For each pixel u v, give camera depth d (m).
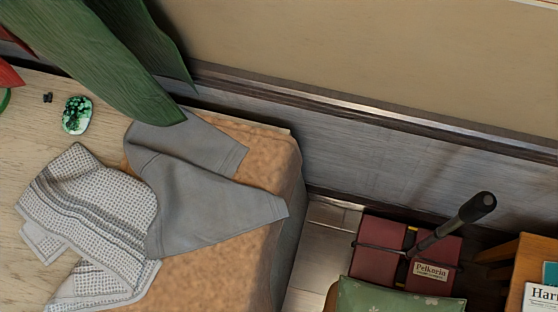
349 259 1.875
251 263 1.088
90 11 0.589
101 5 0.762
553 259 1.334
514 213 1.475
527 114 0.845
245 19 0.776
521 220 1.532
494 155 1.065
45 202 1.107
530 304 1.303
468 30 0.657
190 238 1.100
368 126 1.088
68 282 1.090
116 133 1.152
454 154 1.121
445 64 0.755
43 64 1.240
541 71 0.707
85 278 1.095
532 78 0.731
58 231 1.109
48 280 1.111
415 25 0.676
